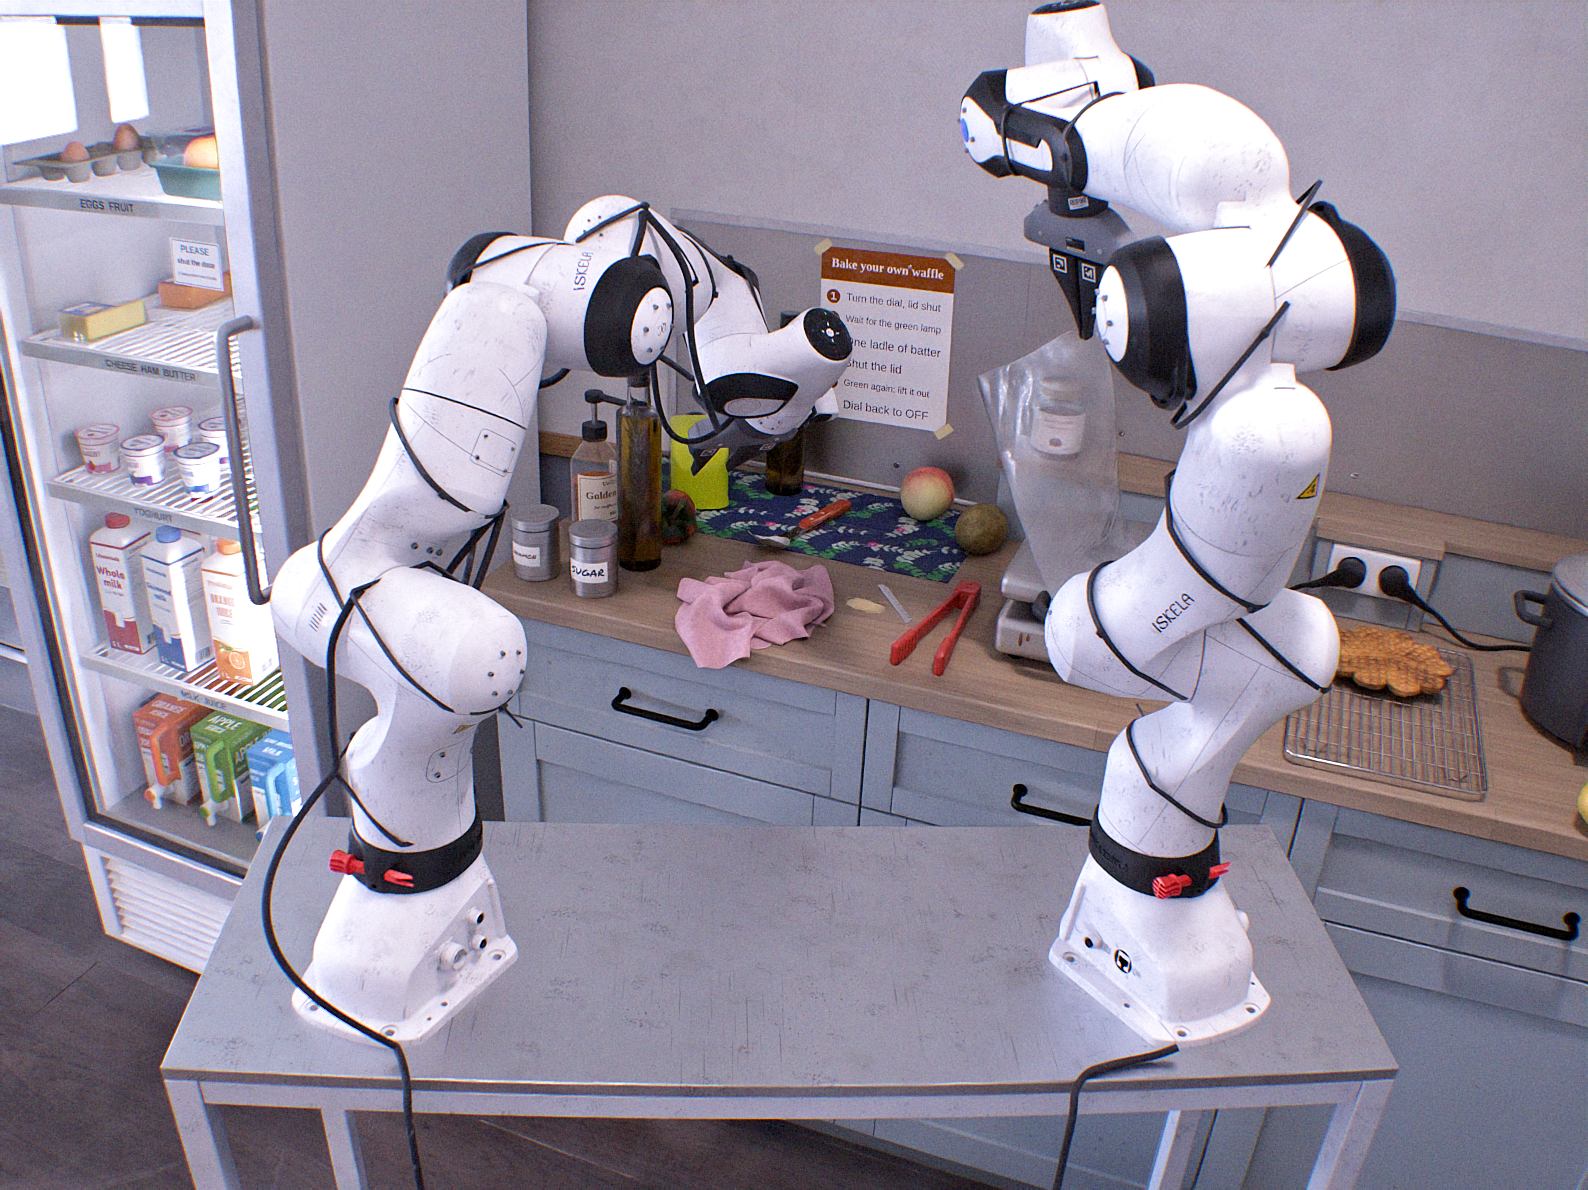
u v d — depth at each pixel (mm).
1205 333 951
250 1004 1234
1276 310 946
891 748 1771
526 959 1310
